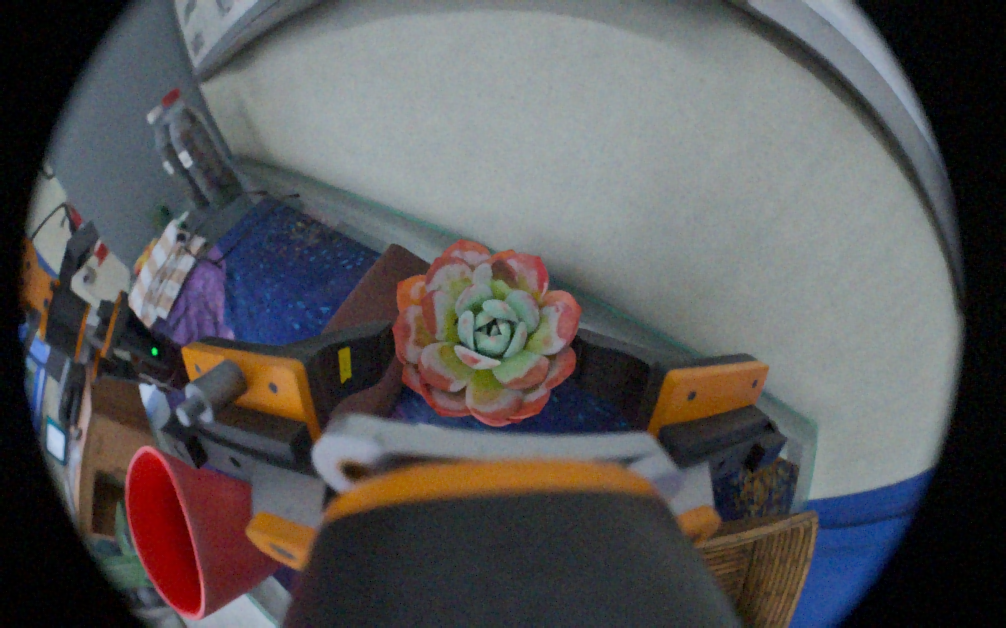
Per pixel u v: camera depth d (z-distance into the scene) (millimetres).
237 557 63
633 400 88
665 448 51
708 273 145
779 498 118
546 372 100
